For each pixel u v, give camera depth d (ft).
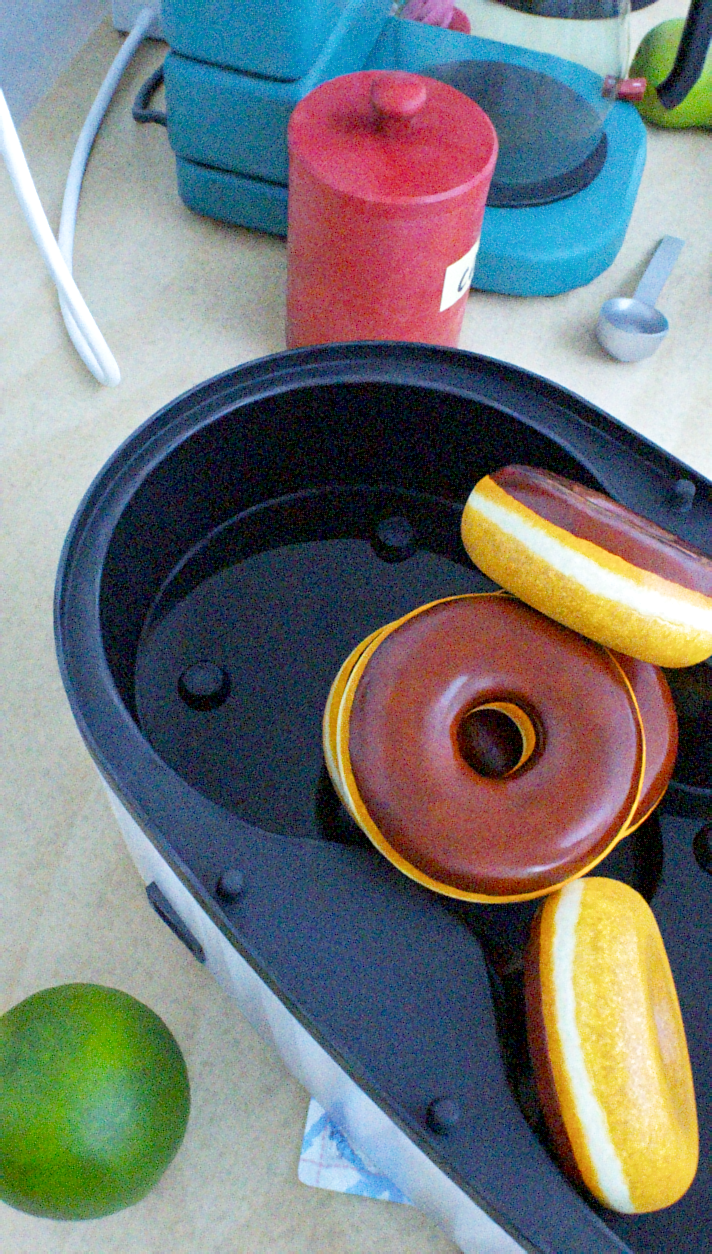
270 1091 1.369
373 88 1.631
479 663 1.102
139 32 2.382
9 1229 1.273
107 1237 1.276
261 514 1.591
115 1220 1.286
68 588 1.286
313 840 1.152
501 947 1.305
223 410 1.438
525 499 1.112
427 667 1.095
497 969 1.291
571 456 1.440
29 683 1.634
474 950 1.103
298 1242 1.287
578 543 1.071
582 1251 0.975
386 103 1.619
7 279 2.059
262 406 1.467
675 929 1.332
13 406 1.903
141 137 2.298
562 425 1.458
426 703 1.088
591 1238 0.981
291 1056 1.268
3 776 1.556
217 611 1.511
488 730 1.190
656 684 1.285
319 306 1.820
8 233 2.122
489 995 1.082
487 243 2.011
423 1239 1.298
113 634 1.345
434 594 1.551
